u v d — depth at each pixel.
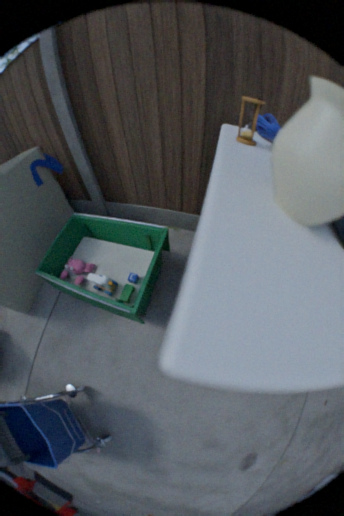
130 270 0.821
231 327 0.120
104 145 0.683
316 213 0.128
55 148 0.715
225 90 0.330
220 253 0.152
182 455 0.467
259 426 0.507
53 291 0.945
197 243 0.164
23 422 0.343
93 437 0.515
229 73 0.255
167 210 1.011
